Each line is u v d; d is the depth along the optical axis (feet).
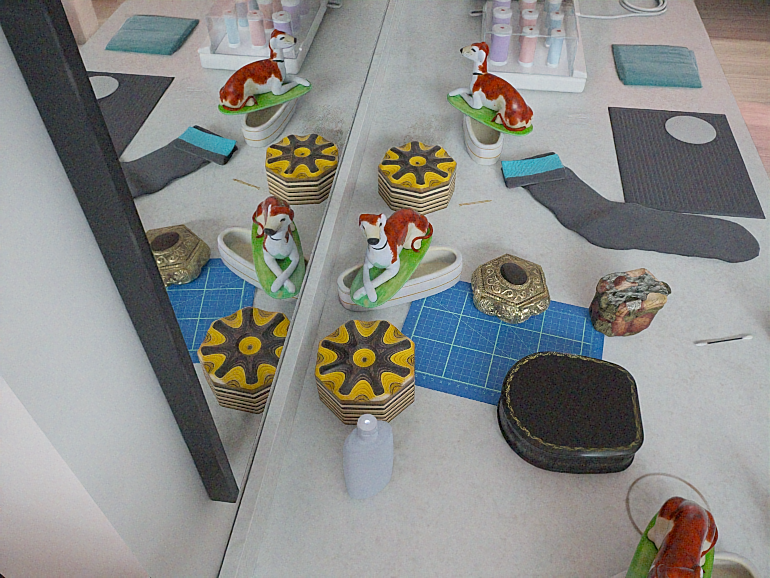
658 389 2.462
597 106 3.791
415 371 2.510
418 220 2.724
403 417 2.384
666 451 2.287
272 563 2.031
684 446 2.300
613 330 2.587
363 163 3.428
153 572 1.376
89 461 1.072
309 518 2.128
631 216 3.080
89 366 1.044
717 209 3.156
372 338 2.381
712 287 2.816
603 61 4.146
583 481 2.212
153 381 1.285
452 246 2.801
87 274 1.012
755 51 10.006
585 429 2.181
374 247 2.508
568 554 2.046
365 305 2.553
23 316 0.867
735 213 3.136
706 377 2.498
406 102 3.828
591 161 3.432
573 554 2.046
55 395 0.958
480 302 2.665
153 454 1.318
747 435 2.328
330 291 2.810
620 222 3.058
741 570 1.943
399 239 2.594
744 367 2.529
